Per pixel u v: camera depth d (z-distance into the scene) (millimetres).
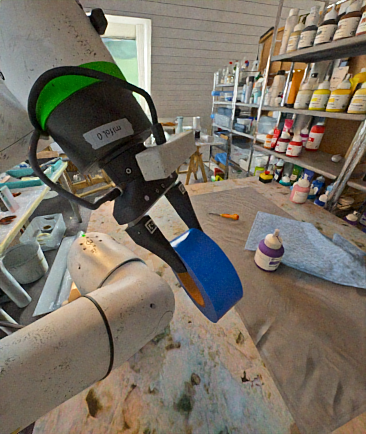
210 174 3536
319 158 1262
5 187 1059
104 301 275
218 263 222
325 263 685
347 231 864
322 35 963
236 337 489
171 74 2935
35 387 187
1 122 219
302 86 1245
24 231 1851
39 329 221
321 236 784
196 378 419
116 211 192
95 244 422
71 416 370
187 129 2668
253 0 2234
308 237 820
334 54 1191
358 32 820
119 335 257
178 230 872
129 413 373
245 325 514
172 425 360
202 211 1011
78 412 375
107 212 1005
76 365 215
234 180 1372
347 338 486
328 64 1478
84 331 234
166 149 158
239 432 352
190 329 506
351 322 520
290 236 827
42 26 136
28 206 1166
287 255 730
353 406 381
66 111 154
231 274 223
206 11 2236
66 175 2426
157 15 2167
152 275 372
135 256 416
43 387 192
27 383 184
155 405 383
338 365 438
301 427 357
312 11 1102
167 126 3573
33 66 140
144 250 761
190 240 245
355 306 559
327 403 384
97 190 2736
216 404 384
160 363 442
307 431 353
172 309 353
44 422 363
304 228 870
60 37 141
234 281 225
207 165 3963
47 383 194
